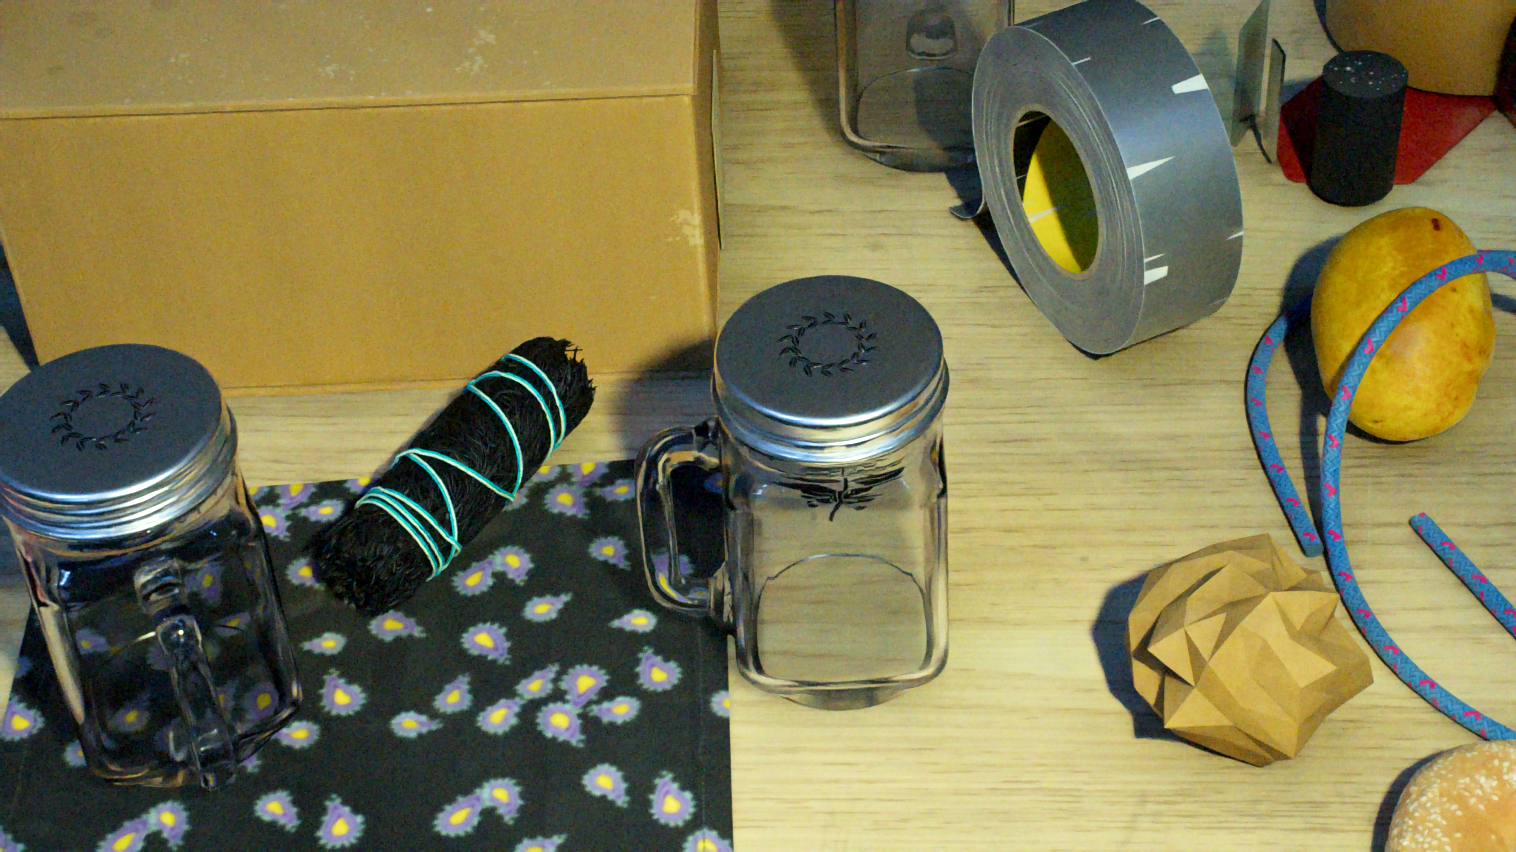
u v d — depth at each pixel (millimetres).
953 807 832
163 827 840
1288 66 1117
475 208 937
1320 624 817
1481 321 924
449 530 903
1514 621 871
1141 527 919
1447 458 938
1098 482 937
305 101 906
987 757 846
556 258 952
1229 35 1136
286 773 854
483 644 892
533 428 931
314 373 987
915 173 1076
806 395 787
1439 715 851
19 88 918
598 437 967
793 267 1035
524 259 952
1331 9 1119
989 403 970
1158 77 915
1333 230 1035
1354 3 1095
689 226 943
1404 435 924
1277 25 1140
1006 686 868
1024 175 990
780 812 833
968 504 932
